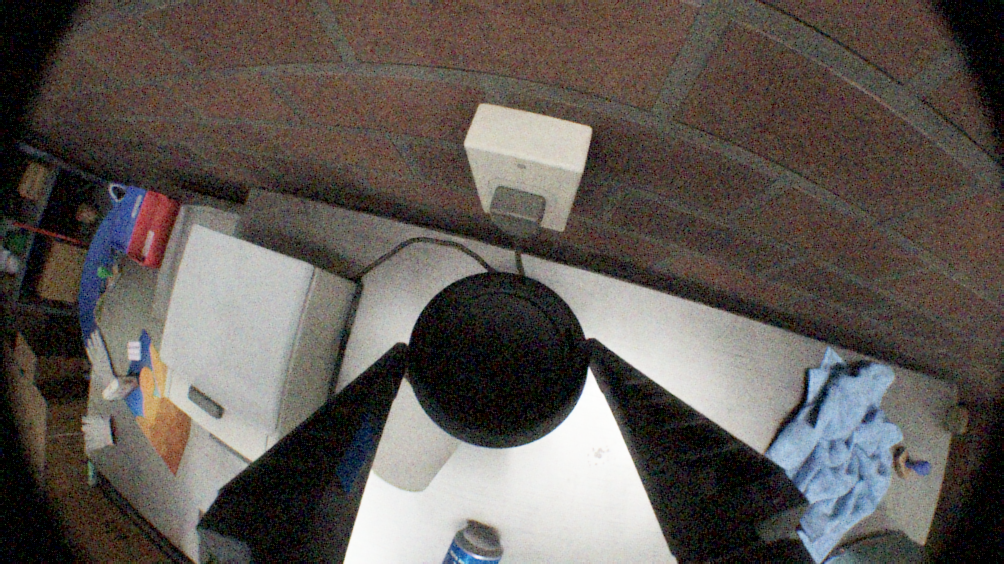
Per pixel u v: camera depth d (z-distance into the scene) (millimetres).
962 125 69
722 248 309
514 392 154
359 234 471
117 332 568
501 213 243
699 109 155
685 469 76
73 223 1307
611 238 386
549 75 170
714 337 427
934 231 132
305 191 541
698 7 98
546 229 422
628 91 163
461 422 144
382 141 299
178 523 480
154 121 332
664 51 128
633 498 395
